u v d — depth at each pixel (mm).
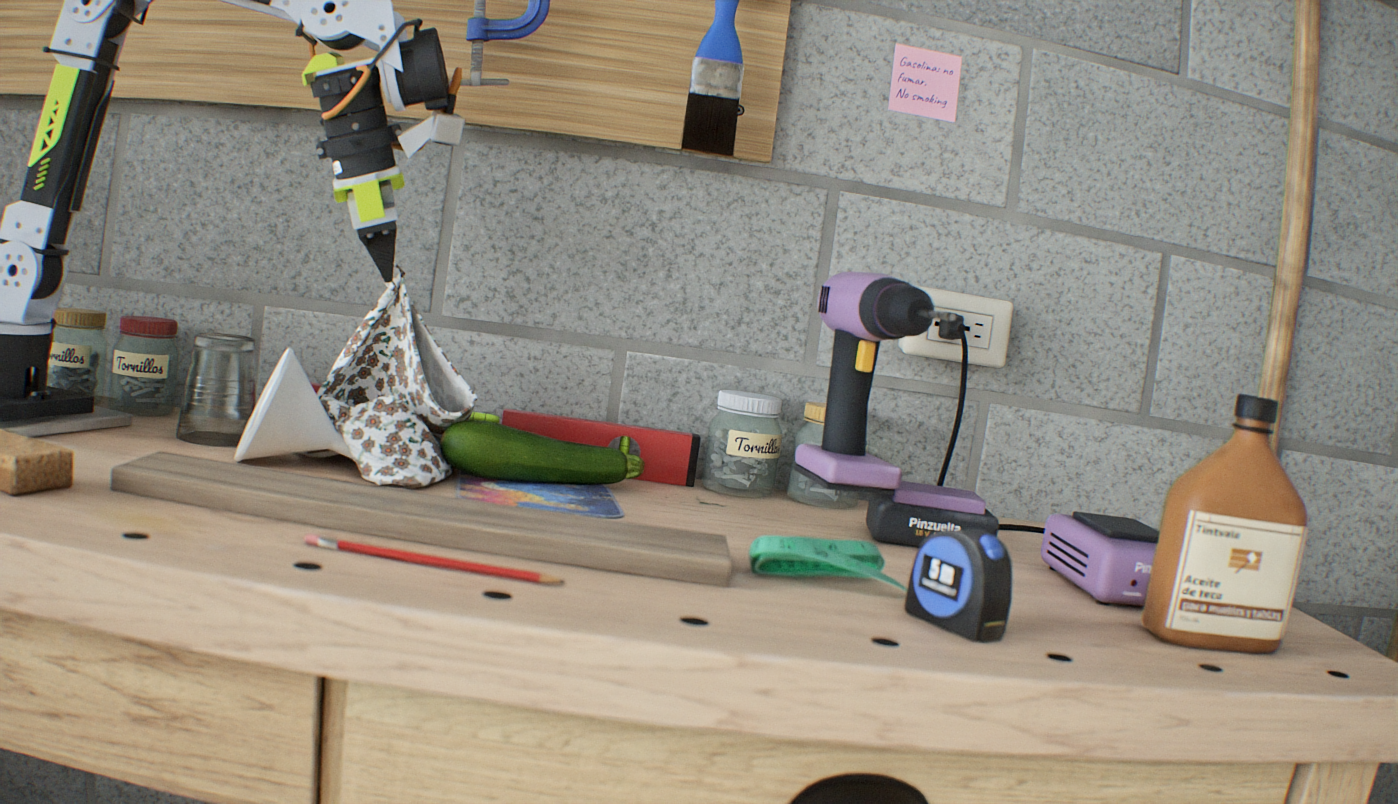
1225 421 1249
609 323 1221
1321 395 1248
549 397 1229
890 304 888
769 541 825
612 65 1157
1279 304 1168
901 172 1207
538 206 1204
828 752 710
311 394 975
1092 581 872
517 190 1201
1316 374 1244
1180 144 1207
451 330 1219
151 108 1180
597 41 1154
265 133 1187
